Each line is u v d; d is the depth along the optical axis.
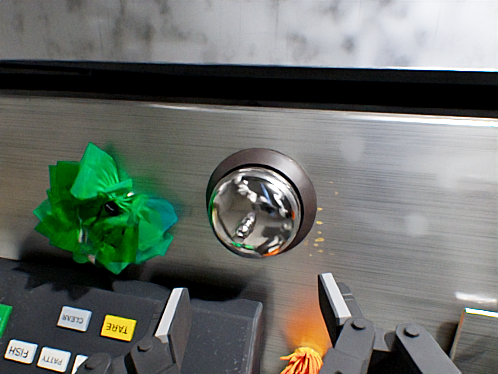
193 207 0.339
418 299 0.315
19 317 0.355
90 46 0.345
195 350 0.315
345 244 0.314
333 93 1.112
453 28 0.269
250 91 1.172
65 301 0.353
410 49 0.281
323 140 0.287
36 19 0.349
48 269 0.385
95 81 1.296
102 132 0.335
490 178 0.267
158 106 0.313
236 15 0.303
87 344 0.334
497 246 0.283
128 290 0.352
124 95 1.028
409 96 1.063
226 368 0.305
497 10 0.259
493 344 0.297
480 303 0.302
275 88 1.149
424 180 0.279
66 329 0.342
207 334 0.318
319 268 0.328
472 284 0.298
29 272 0.378
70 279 0.368
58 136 0.348
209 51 0.319
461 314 0.299
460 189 0.275
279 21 0.297
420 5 0.269
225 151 0.311
